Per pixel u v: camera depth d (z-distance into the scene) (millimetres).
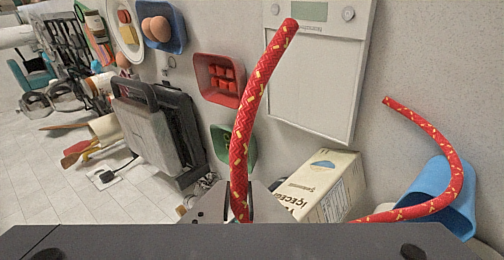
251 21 434
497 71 254
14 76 1733
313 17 336
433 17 269
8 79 1779
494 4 235
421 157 341
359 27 304
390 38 304
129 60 794
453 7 255
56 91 1202
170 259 64
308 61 374
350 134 379
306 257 66
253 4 416
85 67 1182
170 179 938
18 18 1648
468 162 306
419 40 286
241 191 144
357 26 305
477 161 299
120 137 1064
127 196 884
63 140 1307
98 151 1172
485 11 241
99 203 868
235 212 149
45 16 1303
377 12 302
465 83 275
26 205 901
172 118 676
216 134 620
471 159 302
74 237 70
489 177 298
